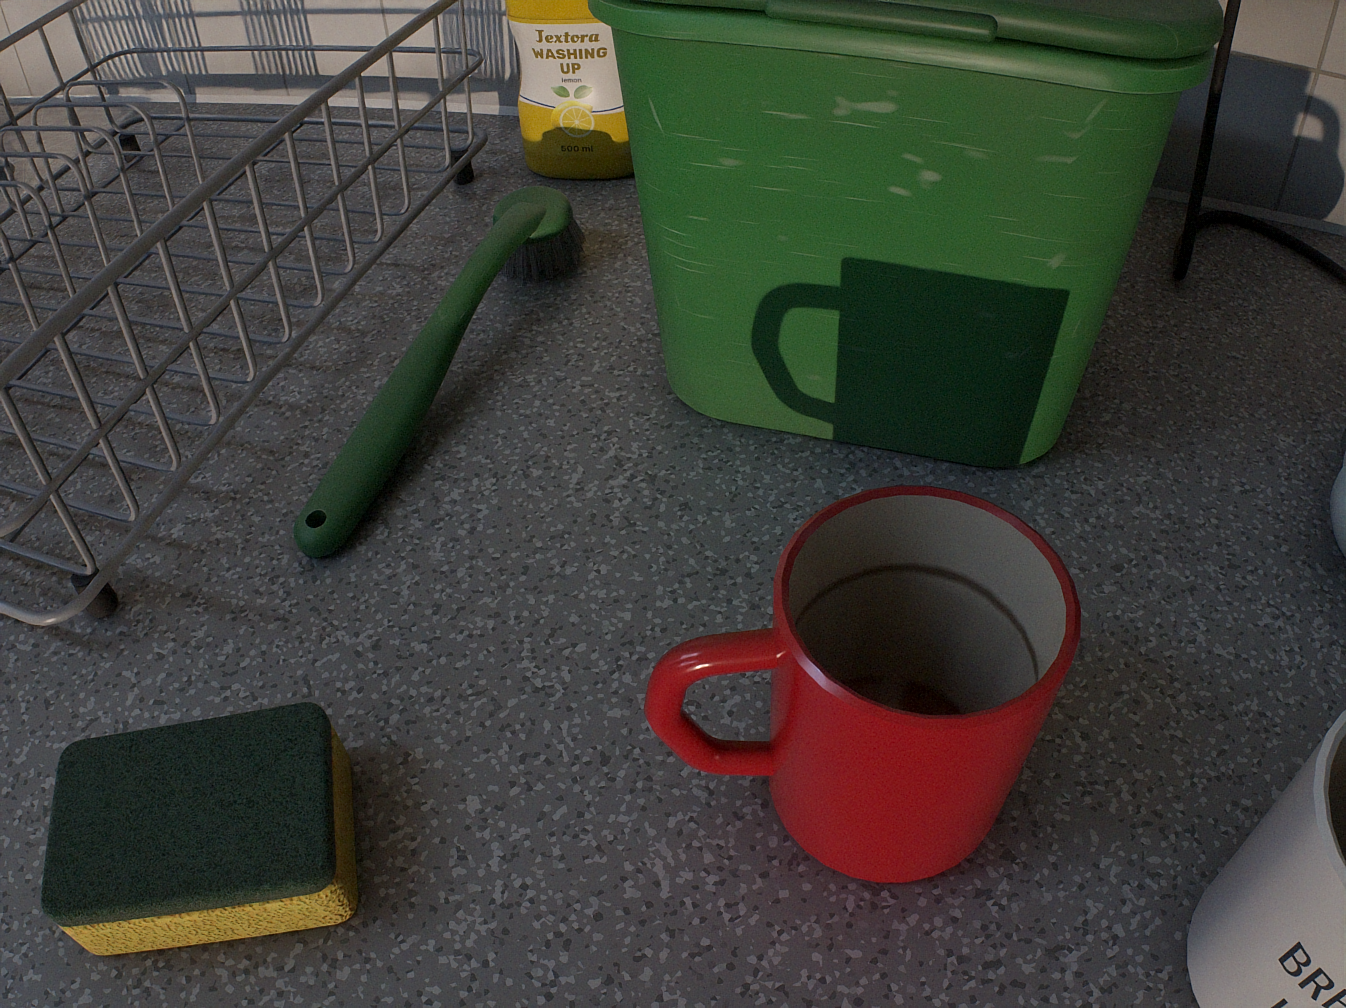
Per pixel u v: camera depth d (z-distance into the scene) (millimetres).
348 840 302
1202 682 344
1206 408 449
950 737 233
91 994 272
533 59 565
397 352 497
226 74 732
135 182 657
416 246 568
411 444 448
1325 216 563
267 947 286
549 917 295
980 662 313
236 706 351
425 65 683
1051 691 237
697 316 410
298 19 682
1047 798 316
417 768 333
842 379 411
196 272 563
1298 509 401
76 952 281
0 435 466
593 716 346
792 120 333
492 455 441
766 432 446
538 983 280
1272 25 499
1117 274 358
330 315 523
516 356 491
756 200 361
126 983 275
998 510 277
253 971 281
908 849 278
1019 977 274
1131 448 432
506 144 656
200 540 410
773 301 392
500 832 316
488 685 357
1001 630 297
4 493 435
